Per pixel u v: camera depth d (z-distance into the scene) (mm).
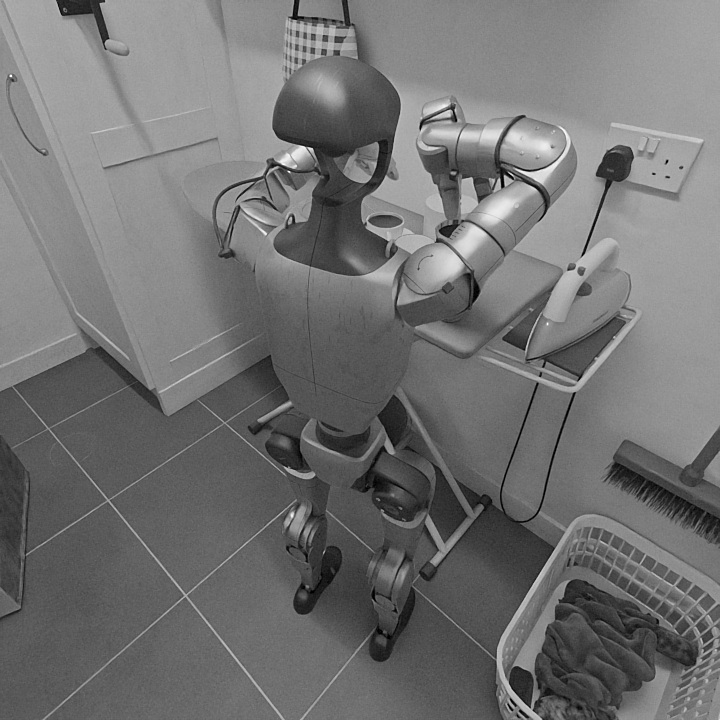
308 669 1266
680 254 899
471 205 1053
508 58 935
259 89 1435
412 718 1193
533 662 1280
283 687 1237
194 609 1371
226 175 1414
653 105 821
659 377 1038
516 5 886
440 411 1592
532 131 570
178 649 1298
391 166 998
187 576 1438
